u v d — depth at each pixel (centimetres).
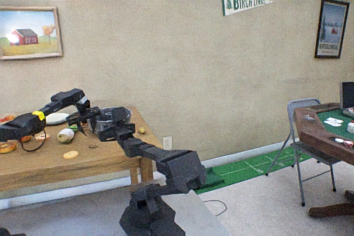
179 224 74.9
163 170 47.6
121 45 154.8
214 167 218.8
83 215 78.0
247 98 213.8
